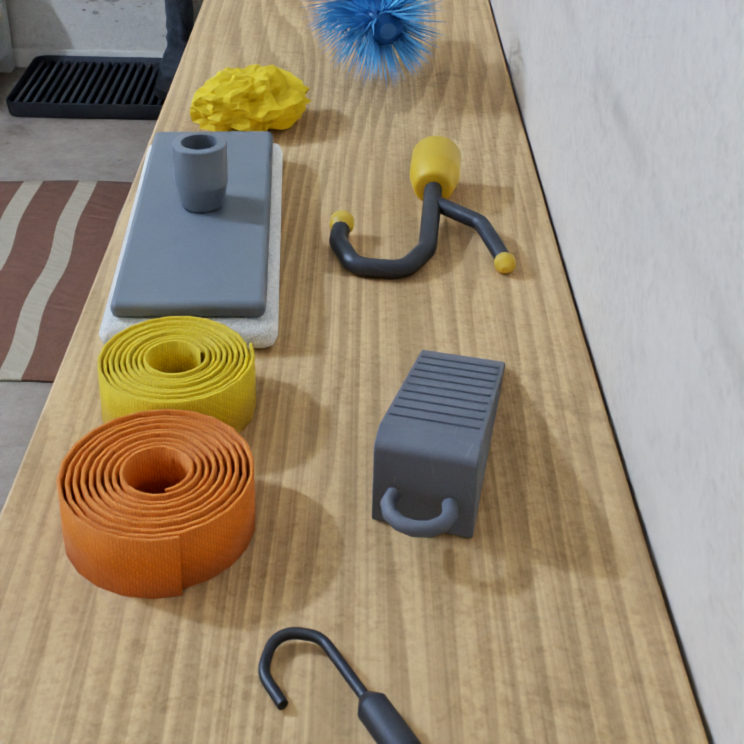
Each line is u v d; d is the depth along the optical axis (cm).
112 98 323.7
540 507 50.2
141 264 63.2
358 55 98.4
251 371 54.4
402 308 63.9
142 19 342.3
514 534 48.8
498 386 54.9
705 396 41.7
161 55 345.7
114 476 48.0
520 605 45.5
